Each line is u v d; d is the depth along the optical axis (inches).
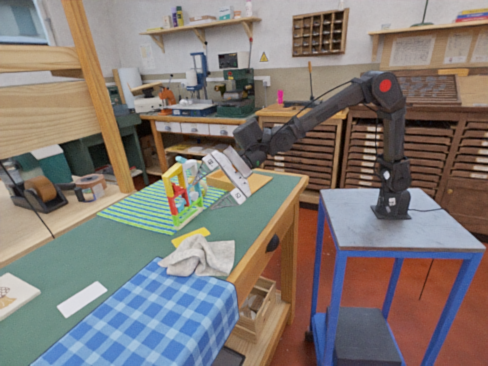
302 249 81.59
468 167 72.05
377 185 85.48
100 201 40.98
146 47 131.46
